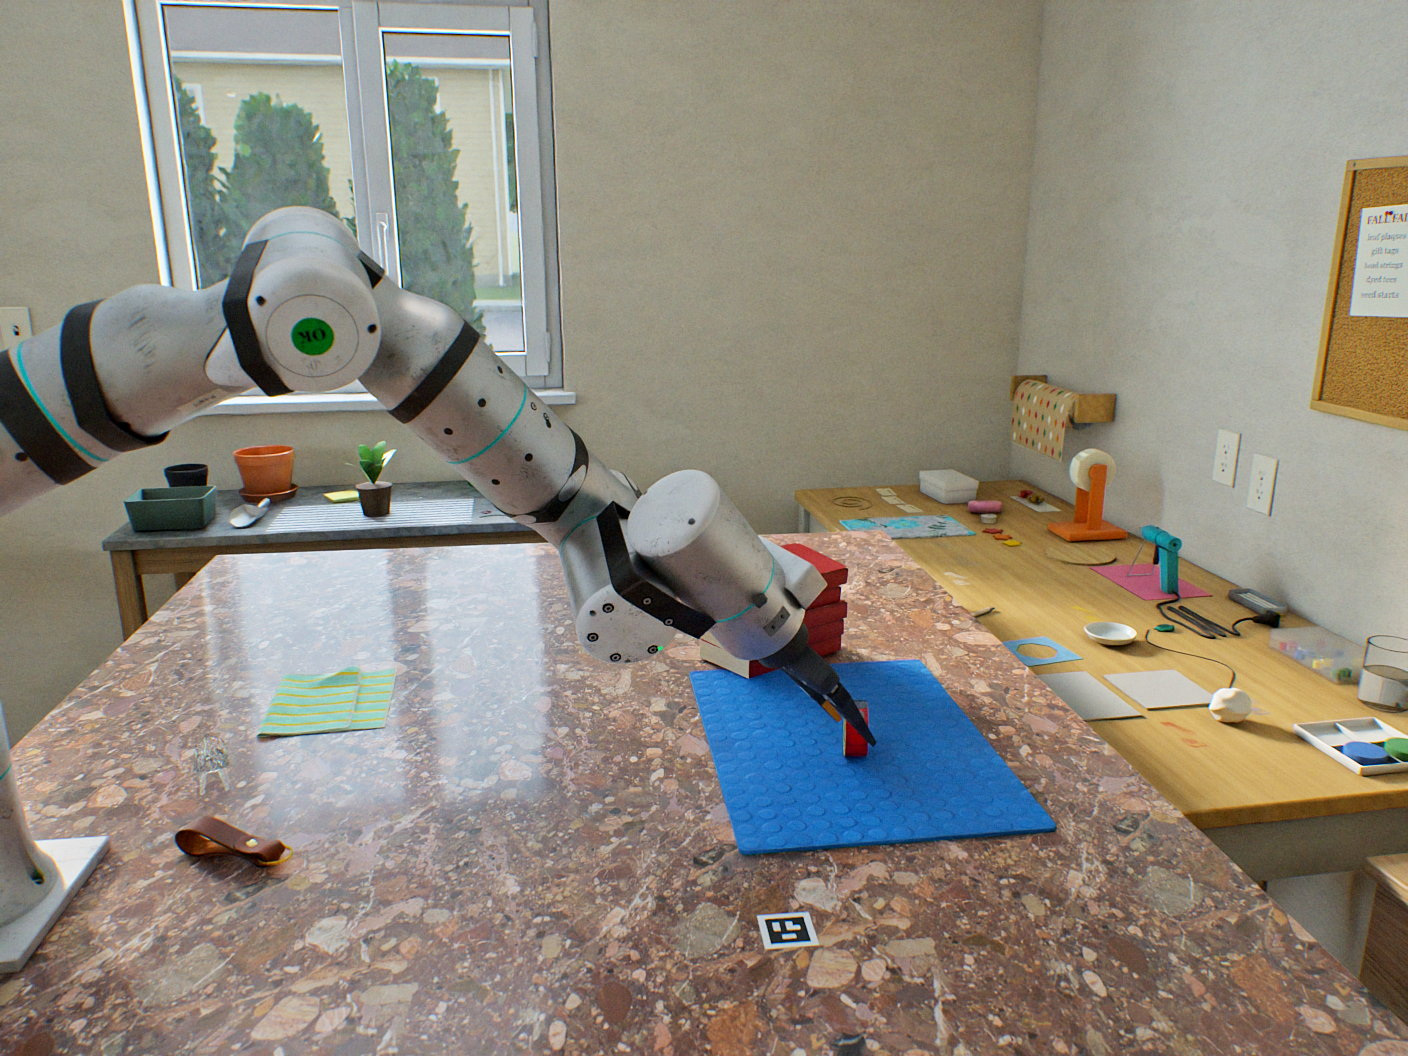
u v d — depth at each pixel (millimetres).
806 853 1069
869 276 3042
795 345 3057
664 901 993
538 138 2850
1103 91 2663
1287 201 2052
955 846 1081
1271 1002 863
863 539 2147
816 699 1243
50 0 2520
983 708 1392
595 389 2989
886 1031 832
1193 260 2344
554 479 1014
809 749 1274
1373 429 1873
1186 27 2328
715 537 976
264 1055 809
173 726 1343
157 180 2733
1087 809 1150
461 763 1250
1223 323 2256
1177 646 1914
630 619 1005
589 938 942
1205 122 2281
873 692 1430
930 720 1348
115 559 2412
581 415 3002
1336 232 1908
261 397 2885
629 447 3050
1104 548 2499
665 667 1522
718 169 2891
